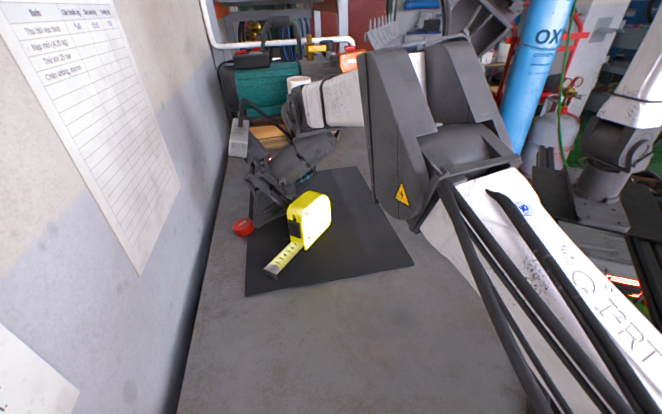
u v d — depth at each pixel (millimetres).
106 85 321
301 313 417
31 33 228
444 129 220
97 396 245
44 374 197
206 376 351
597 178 515
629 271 1312
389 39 1467
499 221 176
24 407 181
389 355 364
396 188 218
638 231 476
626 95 443
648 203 536
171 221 447
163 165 442
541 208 189
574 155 2619
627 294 1393
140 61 420
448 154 204
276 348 376
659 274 412
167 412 354
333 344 378
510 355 121
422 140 207
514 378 337
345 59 735
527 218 180
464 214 165
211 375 352
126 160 340
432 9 4614
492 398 321
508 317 143
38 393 191
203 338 392
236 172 773
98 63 312
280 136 874
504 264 145
